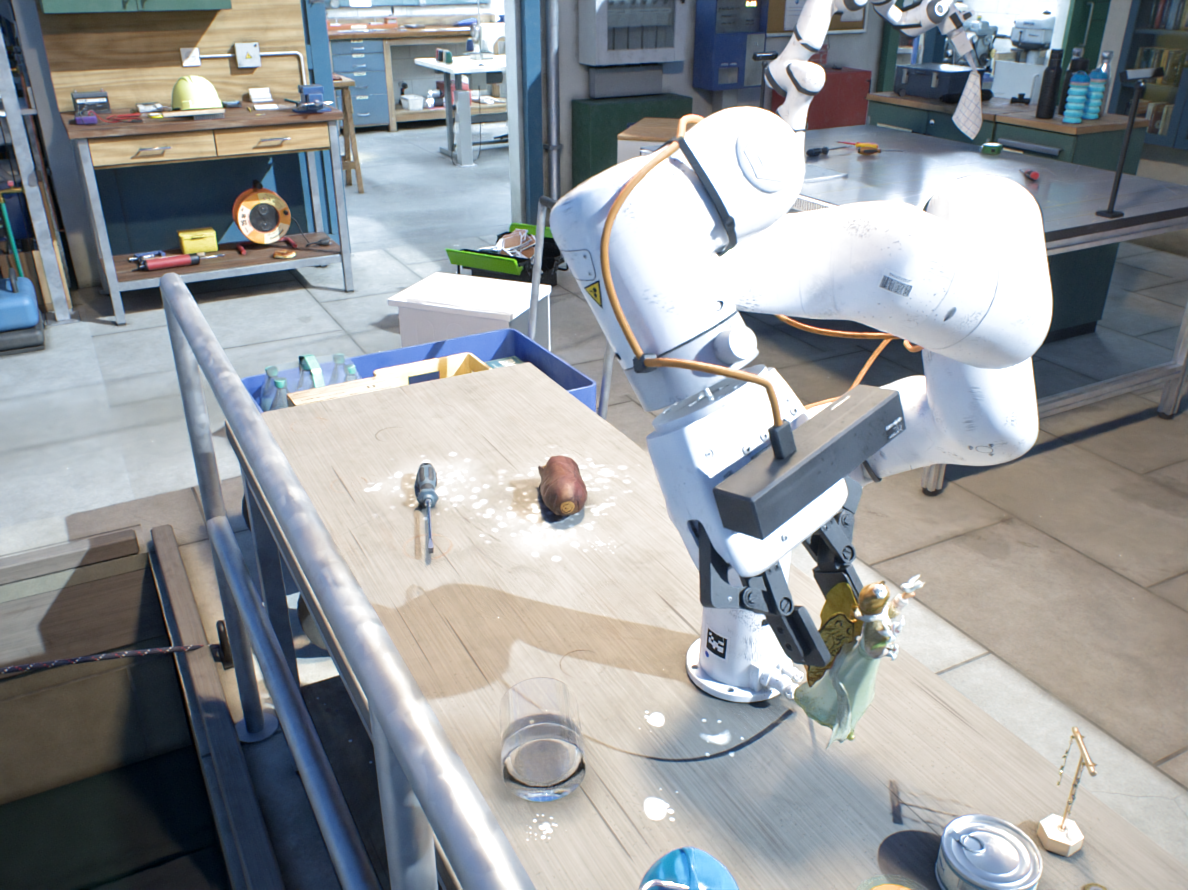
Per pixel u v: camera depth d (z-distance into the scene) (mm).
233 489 3323
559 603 1333
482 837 665
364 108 9598
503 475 1657
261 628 1698
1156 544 3016
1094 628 2643
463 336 2979
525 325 3188
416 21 10117
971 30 10069
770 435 531
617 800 1024
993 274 686
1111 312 4942
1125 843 975
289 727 1490
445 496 1593
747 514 516
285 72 5195
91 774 3189
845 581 616
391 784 842
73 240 5193
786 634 601
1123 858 959
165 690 3195
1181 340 3694
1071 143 4111
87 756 3158
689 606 1327
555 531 1498
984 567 2904
